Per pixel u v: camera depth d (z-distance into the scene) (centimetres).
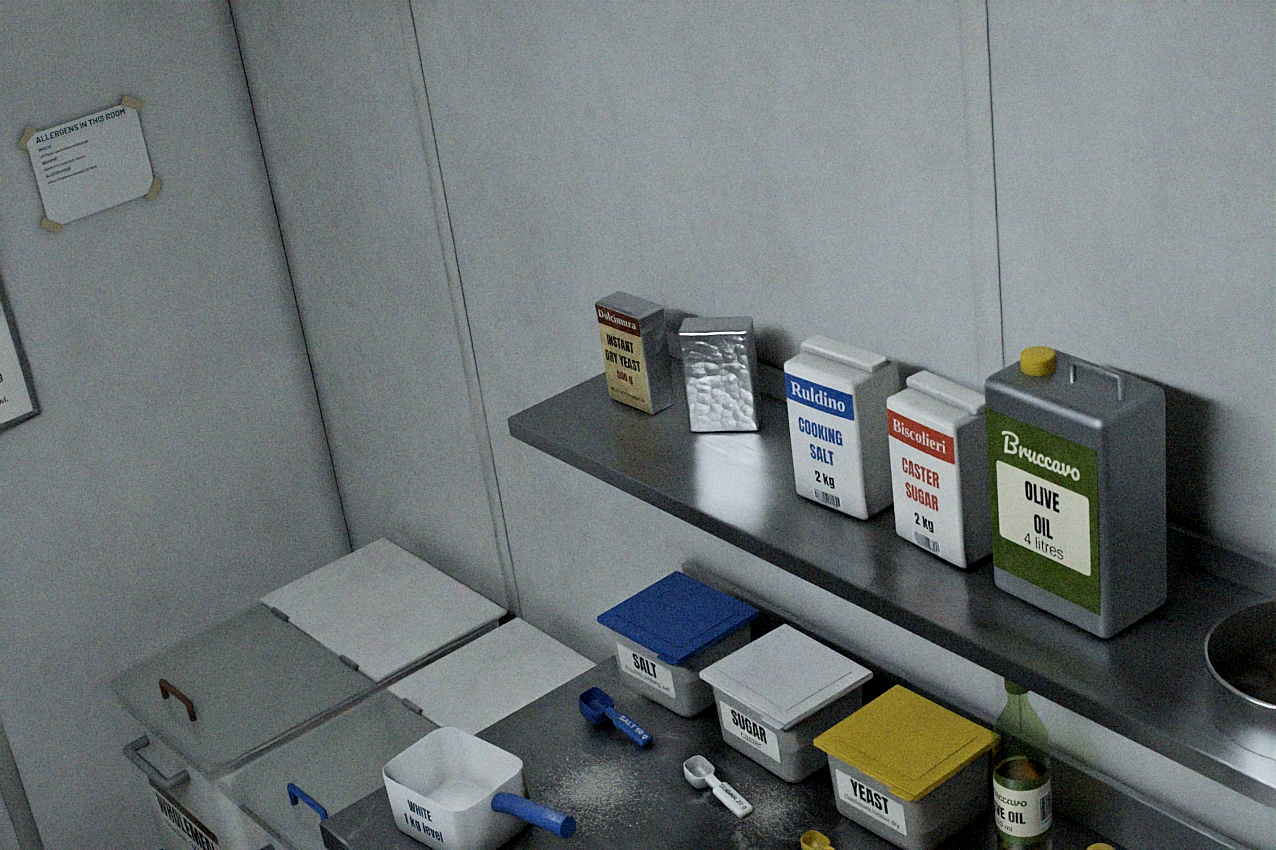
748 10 252.5
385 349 368.8
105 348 367.9
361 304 369.3
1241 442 216.8
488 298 331.9
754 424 268.2
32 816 386.5
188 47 361.0
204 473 389.0
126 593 385.7
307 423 400.8
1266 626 209.6
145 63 356.7
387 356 369.2
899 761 257.6
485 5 298.6
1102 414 204.7
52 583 375.0
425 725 351.6
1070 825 260.8
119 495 378.6
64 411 366.4
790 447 263.8
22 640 374.5
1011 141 226.0
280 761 333.6
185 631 396.7
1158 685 208.3
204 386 383.4
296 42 349.4
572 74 288.0
